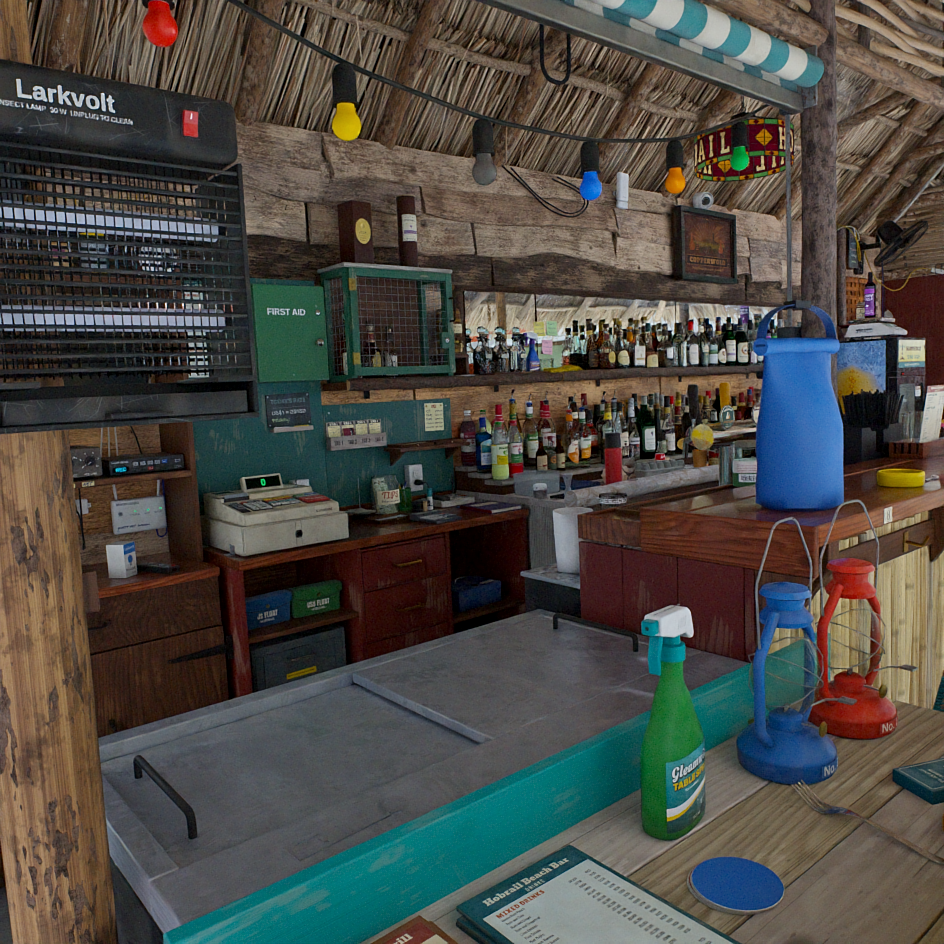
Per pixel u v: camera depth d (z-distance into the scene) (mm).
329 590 3028
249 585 3252
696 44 1680
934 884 830
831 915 791
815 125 1961
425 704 1436
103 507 2918
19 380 852
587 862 871
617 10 1485
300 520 2833
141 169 848
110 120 759
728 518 1585
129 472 2701
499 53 3687
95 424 764
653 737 934
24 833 884
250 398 872
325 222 3444
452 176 3864
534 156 4309
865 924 775
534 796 929
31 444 863
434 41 3445
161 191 794
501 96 3907
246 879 932
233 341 849
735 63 1773
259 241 3283
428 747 1316
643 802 945
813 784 1048
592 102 4250
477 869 878
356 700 1532
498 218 4066
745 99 4811
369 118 3637
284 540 2794
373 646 3053
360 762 1273
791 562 1490
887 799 1003
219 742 1371
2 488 849
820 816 971
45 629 880
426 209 3776
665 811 927
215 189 855
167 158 814
